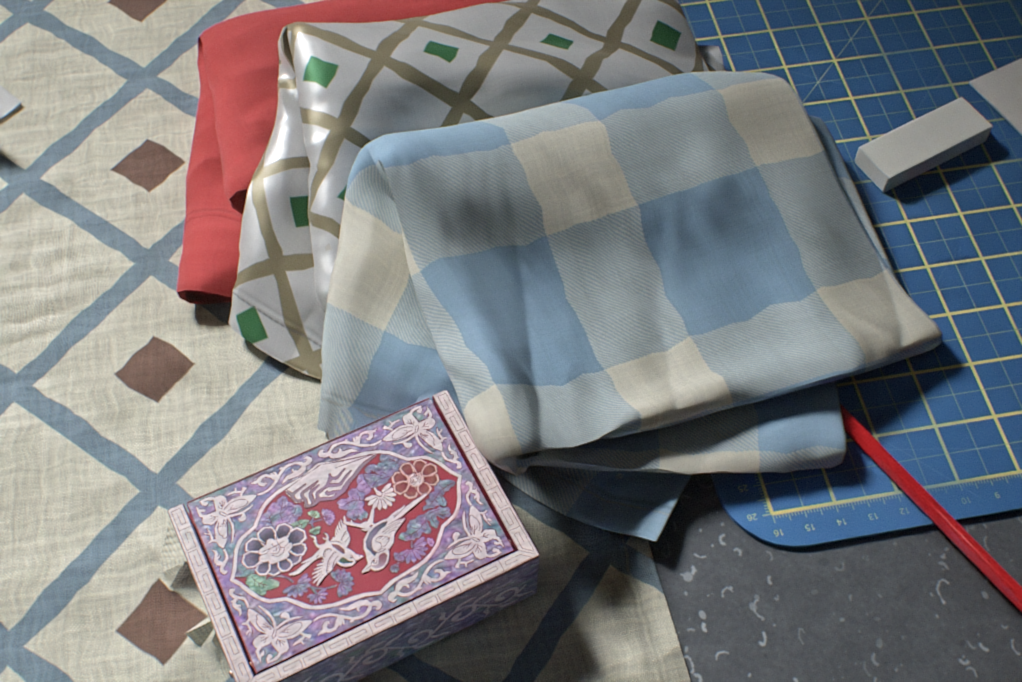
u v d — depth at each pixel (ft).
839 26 2.043
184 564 1.502
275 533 1.431
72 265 1.770
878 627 1.502
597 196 1.653
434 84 1.746
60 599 1.504
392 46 1.755
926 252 1.797
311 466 1.479
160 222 1.814
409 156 1.562
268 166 1.704
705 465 1.564
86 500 1.575
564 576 1.528
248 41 1.870
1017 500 1.587
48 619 1.491
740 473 1.602
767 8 2.064
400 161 1.554
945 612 1.513
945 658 1.482
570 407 1.533
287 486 1.464
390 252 1.607
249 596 1.391
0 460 1.603
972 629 1.502
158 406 1.649
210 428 1.632
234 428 1.632
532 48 1.809
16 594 1.507
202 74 1.925
